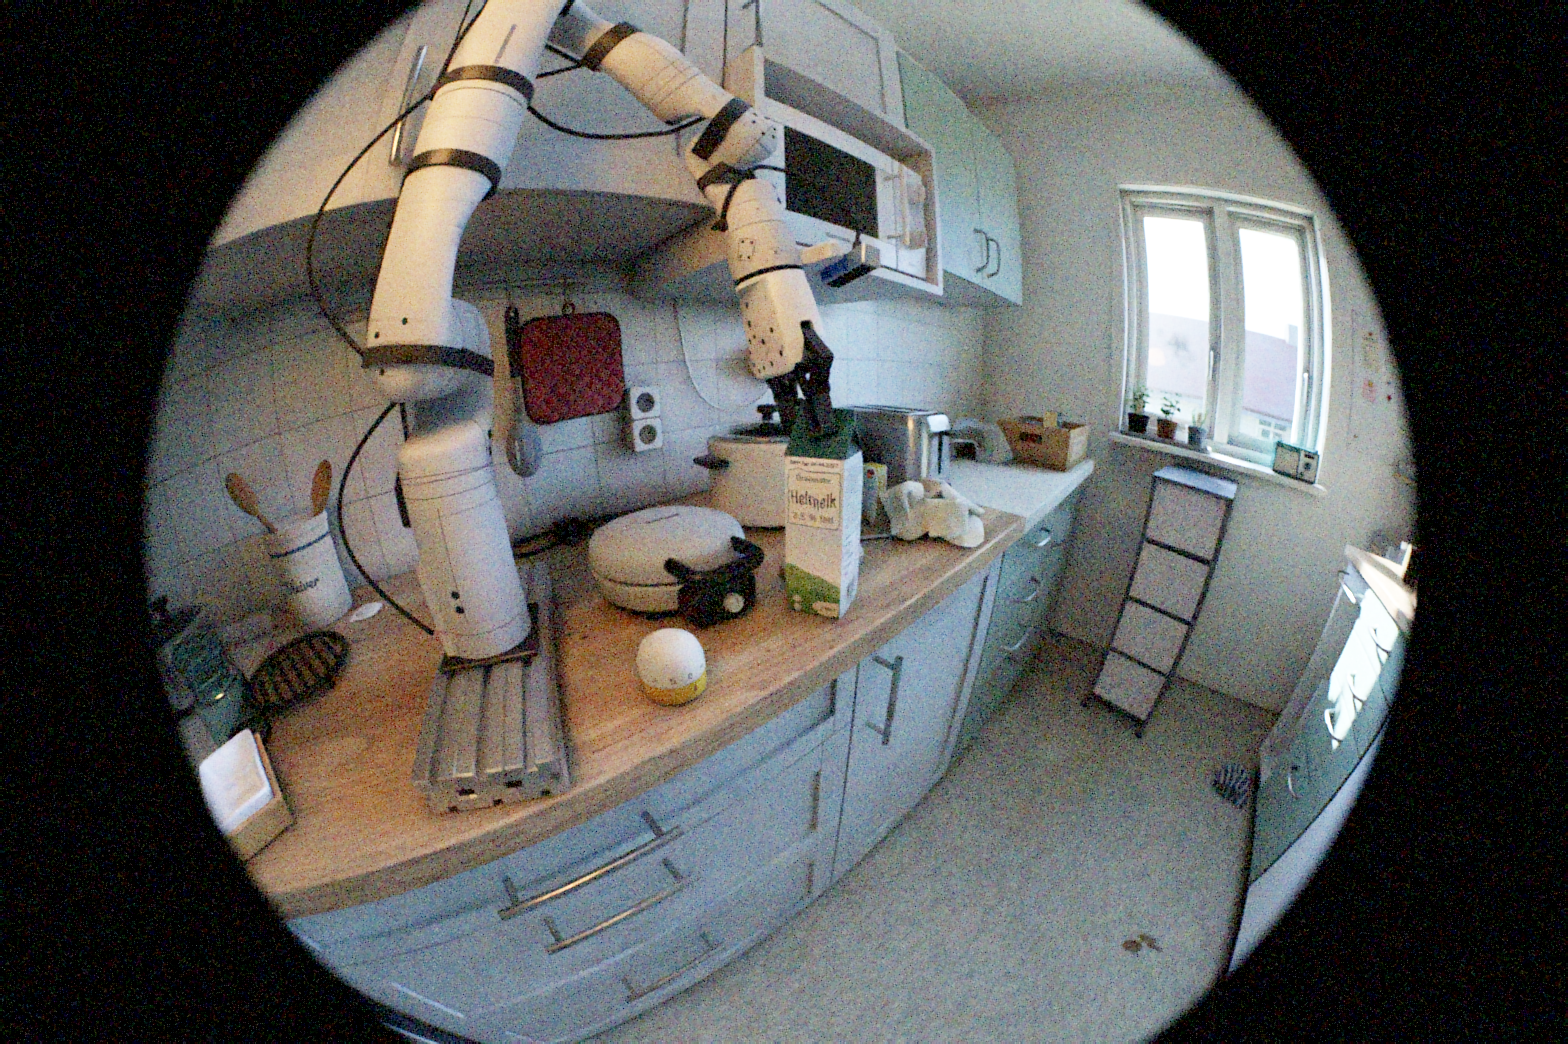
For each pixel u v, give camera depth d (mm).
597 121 368
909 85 717
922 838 996
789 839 601
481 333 307
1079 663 1632
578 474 808
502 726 277
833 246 397
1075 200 1260
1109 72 762
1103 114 962
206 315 211
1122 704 1251
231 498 306
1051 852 859
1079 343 1495
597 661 427
